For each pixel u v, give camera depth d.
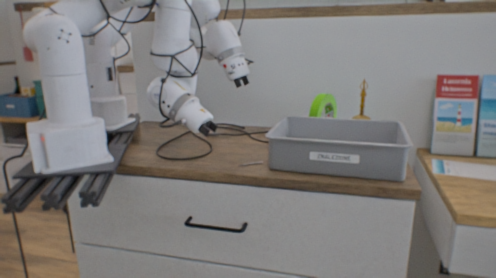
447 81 0.972
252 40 1.091
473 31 0.940
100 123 0.739
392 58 1.007
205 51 1.020
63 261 1.842
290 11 1.039
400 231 0.713
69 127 0.704
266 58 1.096
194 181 0.804
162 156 0.869
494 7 0.913
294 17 1.042
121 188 0.858
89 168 0.705
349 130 0.903
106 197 0.877
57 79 0.681
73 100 0.701
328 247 0.763
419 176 0.997
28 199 0.634
